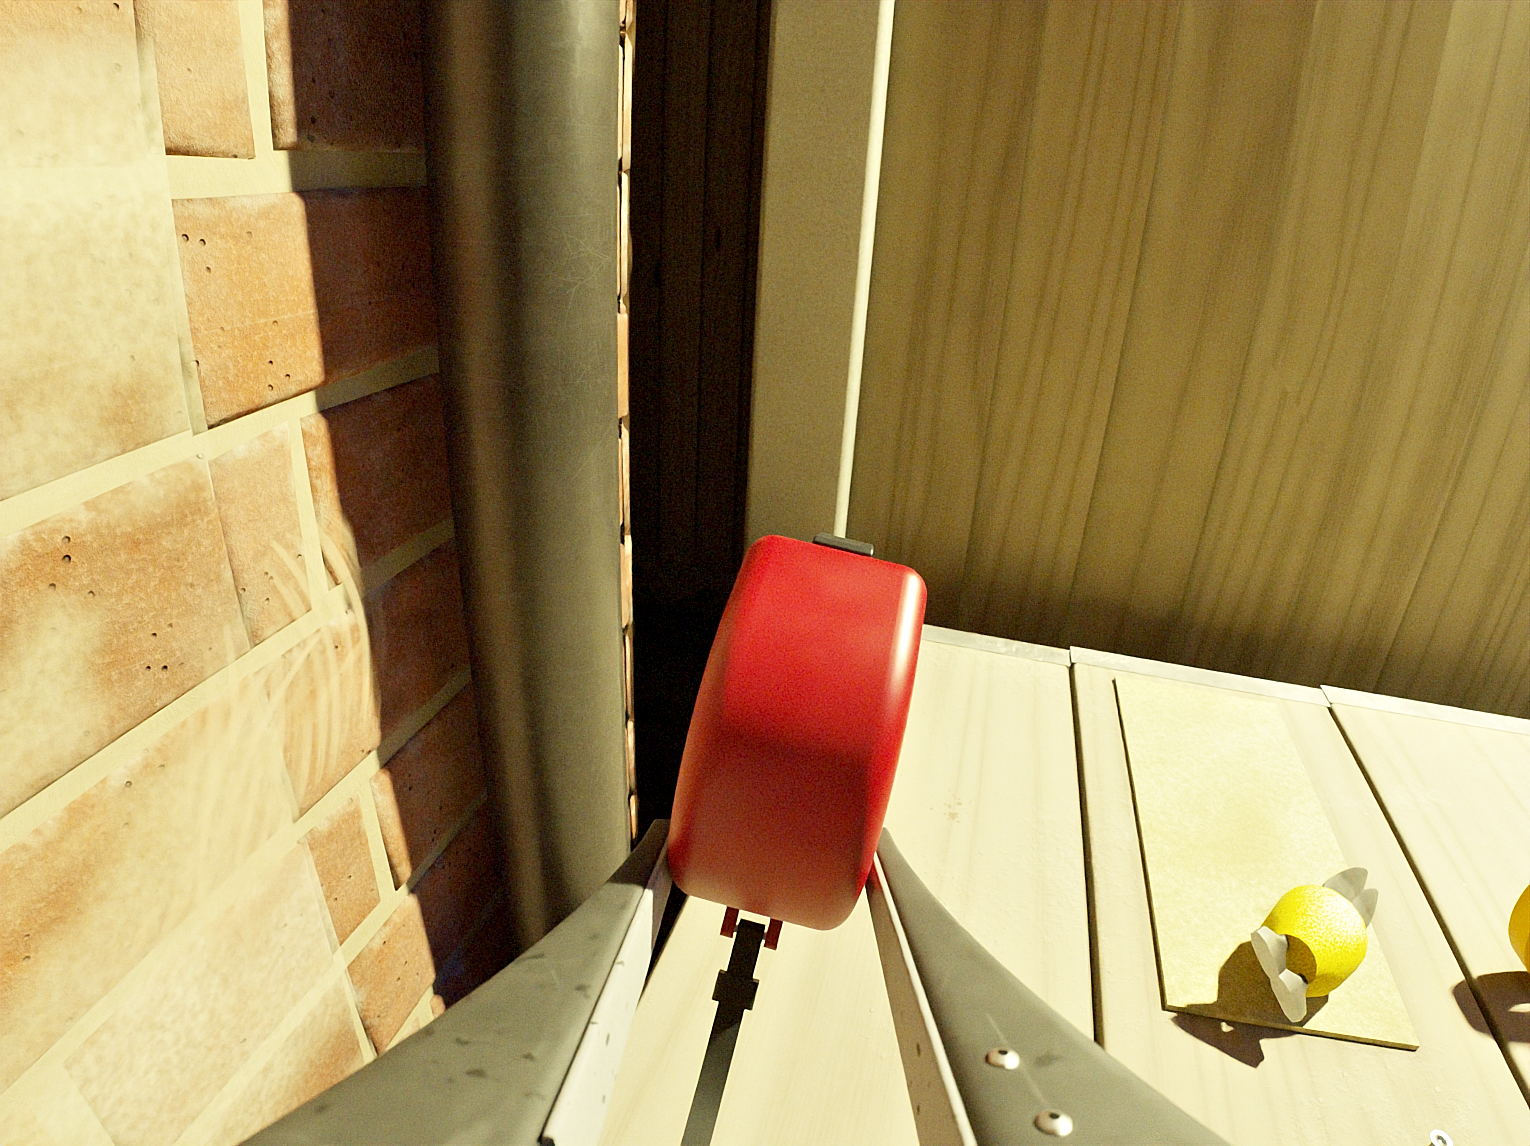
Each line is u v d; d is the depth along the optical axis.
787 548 0.138
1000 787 0.543
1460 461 0.645
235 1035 0.256
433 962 0.381
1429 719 0.633
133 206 0.184
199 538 0.225
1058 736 0.598
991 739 0.591
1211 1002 0.387
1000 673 0.673
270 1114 0.278
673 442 2.063
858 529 0.823
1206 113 0.602
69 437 0.181
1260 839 0.497
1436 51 0.532
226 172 0.214
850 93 0.645
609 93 0.262
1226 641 0.760
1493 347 0.598
